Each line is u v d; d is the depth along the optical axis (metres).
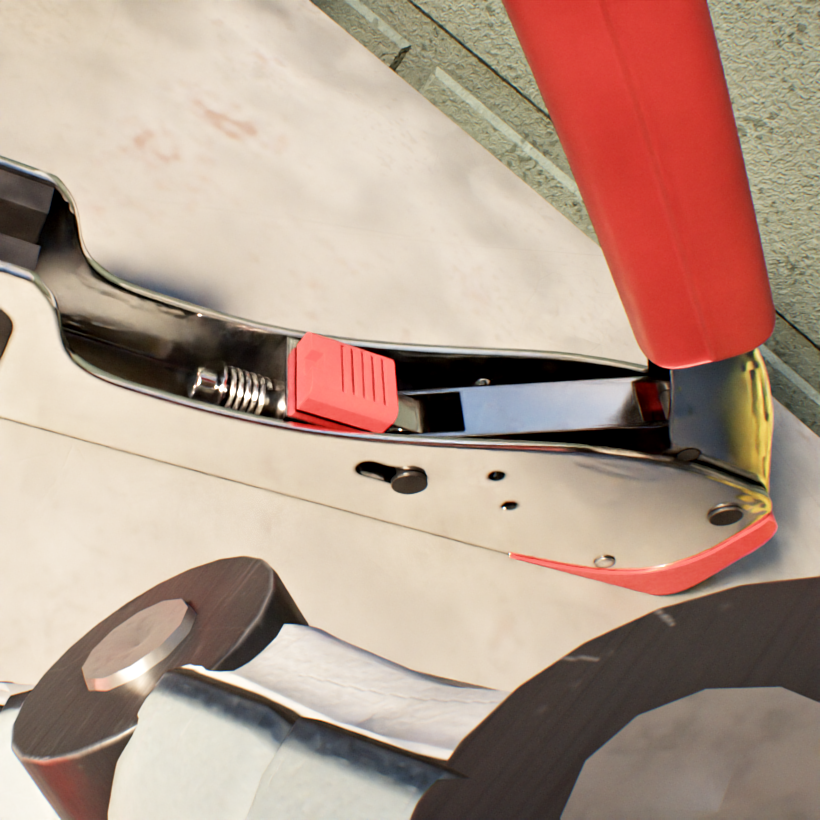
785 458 0.280
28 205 0.156
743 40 0.280
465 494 0.190
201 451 0.181
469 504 0.193
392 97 0.301
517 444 0.178
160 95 0.251
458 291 0.257
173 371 0.195
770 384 0.328
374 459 0.181
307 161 0.262
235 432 0.176
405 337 0.237
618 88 0.118
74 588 0.163
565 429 0.183
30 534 0.165
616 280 0.150
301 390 0.178
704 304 0.145
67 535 0.168
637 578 0.215
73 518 0.170
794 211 0.296
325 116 0.278
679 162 0.125
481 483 0.187
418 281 0.252
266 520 0.188
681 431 0.176
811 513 0.269
